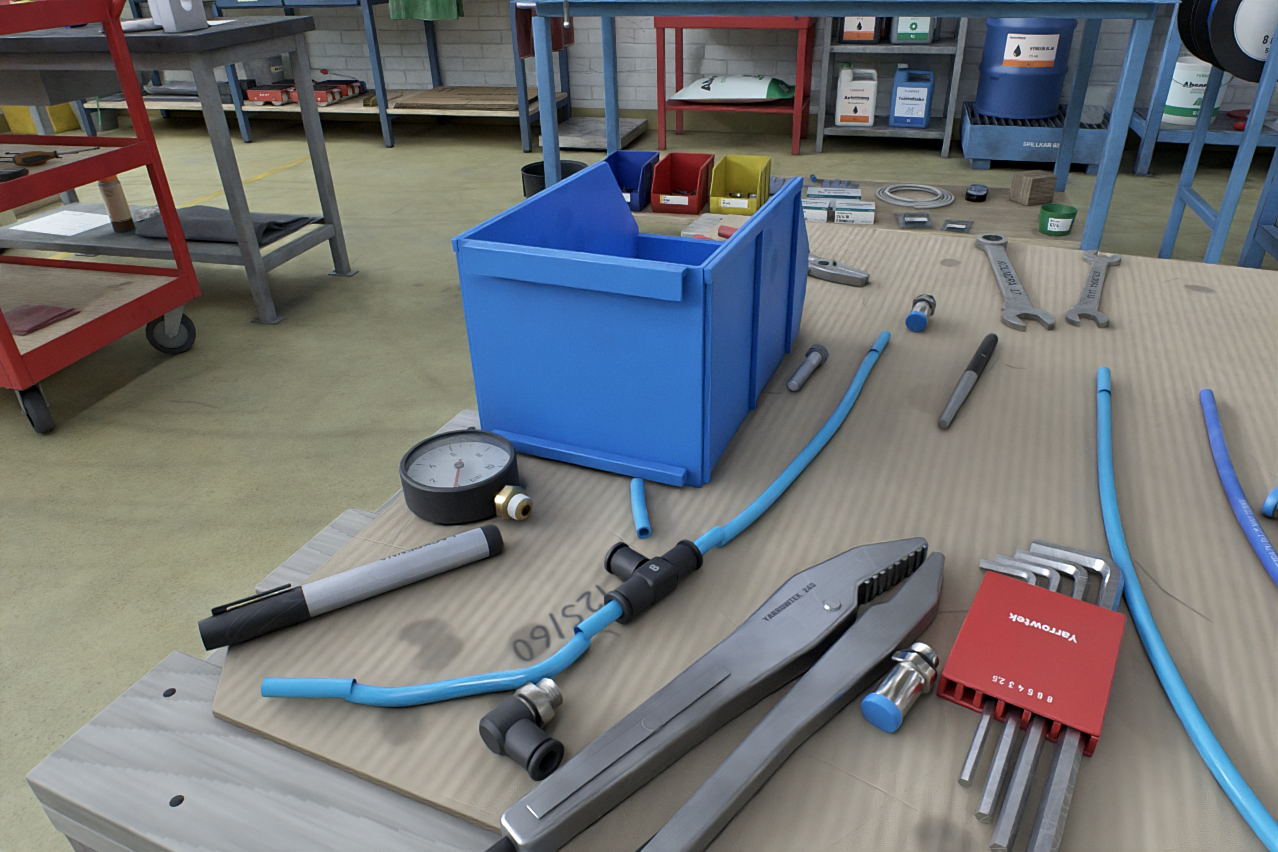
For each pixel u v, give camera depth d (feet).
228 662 1.218
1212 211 7.389
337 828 1.004
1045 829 0.926
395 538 1.461
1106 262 2.510
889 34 14.103
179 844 0.989
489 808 1.005
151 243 8.518
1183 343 2.056
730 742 1.080
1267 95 6.540
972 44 13.854
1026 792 0.979
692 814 0.946
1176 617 1.251
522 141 14.401
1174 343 2.057
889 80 14.455
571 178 1.865
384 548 1.438
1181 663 1.173
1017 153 12.567
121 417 6.749
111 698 4.227
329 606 1.284
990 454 1.647
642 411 1.535
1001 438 1.697
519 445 1.659
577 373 1.551
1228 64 6.642
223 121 7.429
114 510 5.639
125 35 7.079
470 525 1.489
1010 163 13.150
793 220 1.868
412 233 10.725
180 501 5.714
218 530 5.423
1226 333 2.100
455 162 14.007
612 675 1.182
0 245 8.864
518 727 1.044
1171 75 11.650
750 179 8.814
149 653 4.493
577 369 1.547
